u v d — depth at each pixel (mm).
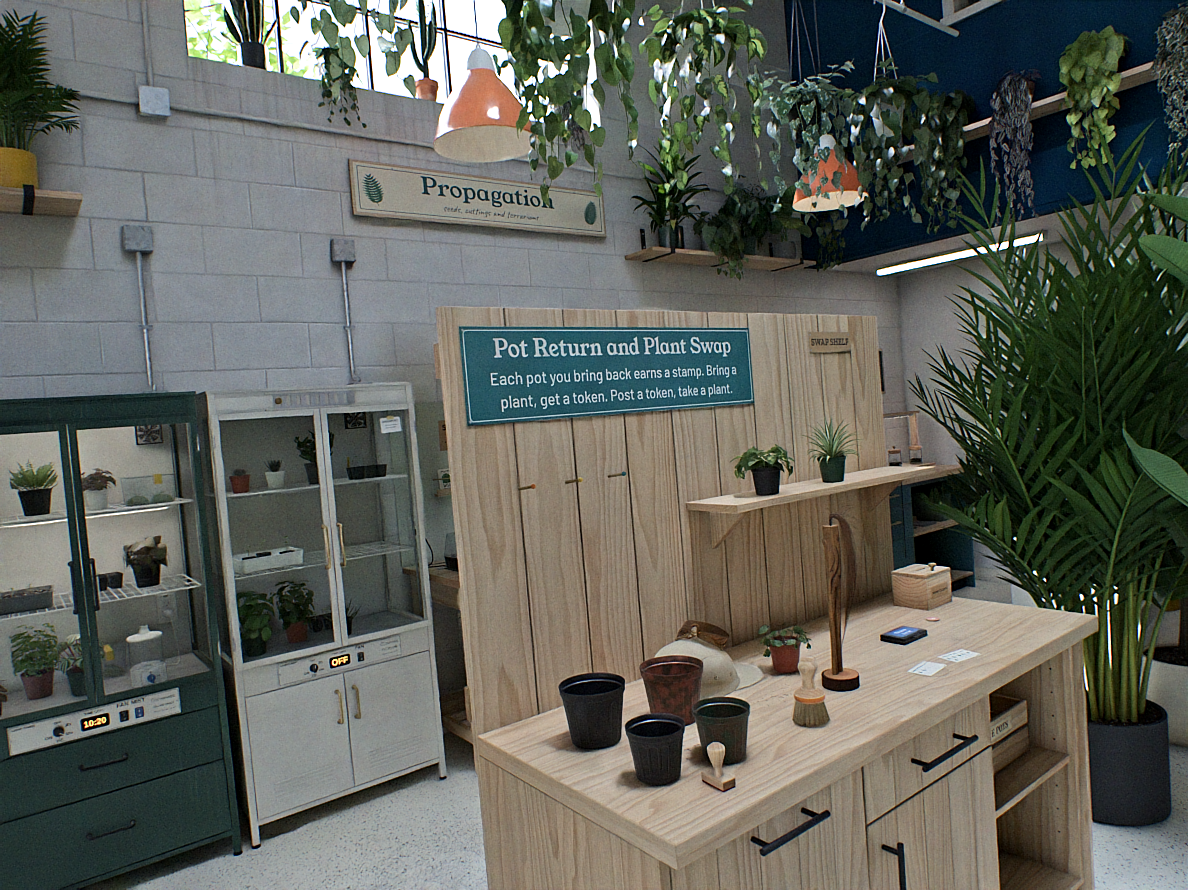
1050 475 2526
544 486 1697
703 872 1209
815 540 2251
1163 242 2136
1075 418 2565
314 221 3585
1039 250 5550
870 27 5131
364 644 3196
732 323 2064
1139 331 2335
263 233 3448
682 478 1943
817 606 2250
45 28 2775
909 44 4931
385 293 3783
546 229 4310
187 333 3256
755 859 1280
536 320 1695
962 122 4476
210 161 3323
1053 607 2655
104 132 3089
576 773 1376
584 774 1370
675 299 4931
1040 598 2715
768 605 2130
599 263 4574
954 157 4458
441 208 3930
